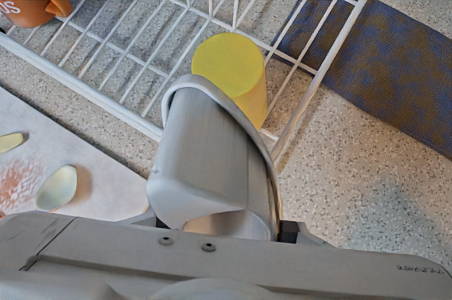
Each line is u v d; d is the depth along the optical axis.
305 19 0.443
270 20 0.449
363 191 0.397
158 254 0.150
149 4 0.465
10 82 0.454
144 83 0.440
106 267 0.138
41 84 0.450
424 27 0.433
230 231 0.237
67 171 0.406
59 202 0.392
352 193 0.397
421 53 0.425
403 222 0.386
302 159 0.409
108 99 0.303
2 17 0.477
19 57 0.461
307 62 0.430
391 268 0.155
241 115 0.226
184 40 0.450
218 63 0.305
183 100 0.205
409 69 0.422
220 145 0.195
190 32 0.452
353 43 0.433
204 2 0.460
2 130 0.428
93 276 0.134
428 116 0.407
